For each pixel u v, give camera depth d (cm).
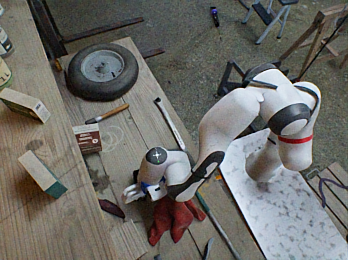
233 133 63.2
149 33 281.4
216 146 65.4
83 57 127.6
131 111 122.2
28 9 80.8
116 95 121.5
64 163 54.9
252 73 65.1
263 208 109.3
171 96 237.8
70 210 49.9
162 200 93.6
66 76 131.7
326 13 194.9
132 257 86.7
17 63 68.9
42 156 55.5
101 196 100.8
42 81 66.1
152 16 296.7
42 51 71.6
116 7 302.4
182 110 230.1
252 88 63.0
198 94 240.3
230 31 288.8
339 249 102.1
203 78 250.9
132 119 120.0
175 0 314.4
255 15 305.7
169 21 293.3
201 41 278.3
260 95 61.1
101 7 301.2
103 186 102.9
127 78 121.8
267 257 99.5
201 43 276.6
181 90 242.0
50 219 48.9
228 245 92.6
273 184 115.0
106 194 101.3
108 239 47.5
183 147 111.0
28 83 65.6
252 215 107.6
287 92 58.2
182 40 277.8
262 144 125.4
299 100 57.6
